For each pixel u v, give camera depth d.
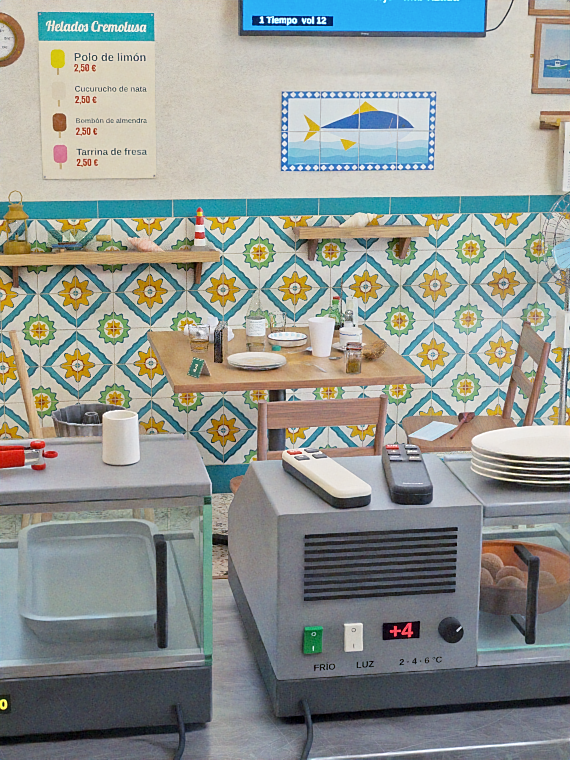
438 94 5.588
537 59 5.604
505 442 1.708
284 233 5.614
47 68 5.315
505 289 5.819
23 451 1.570
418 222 5.694
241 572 1.870
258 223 5.587
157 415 5.699
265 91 5.474
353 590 1.602
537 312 5.866
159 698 1.595
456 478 1.697
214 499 5.749
